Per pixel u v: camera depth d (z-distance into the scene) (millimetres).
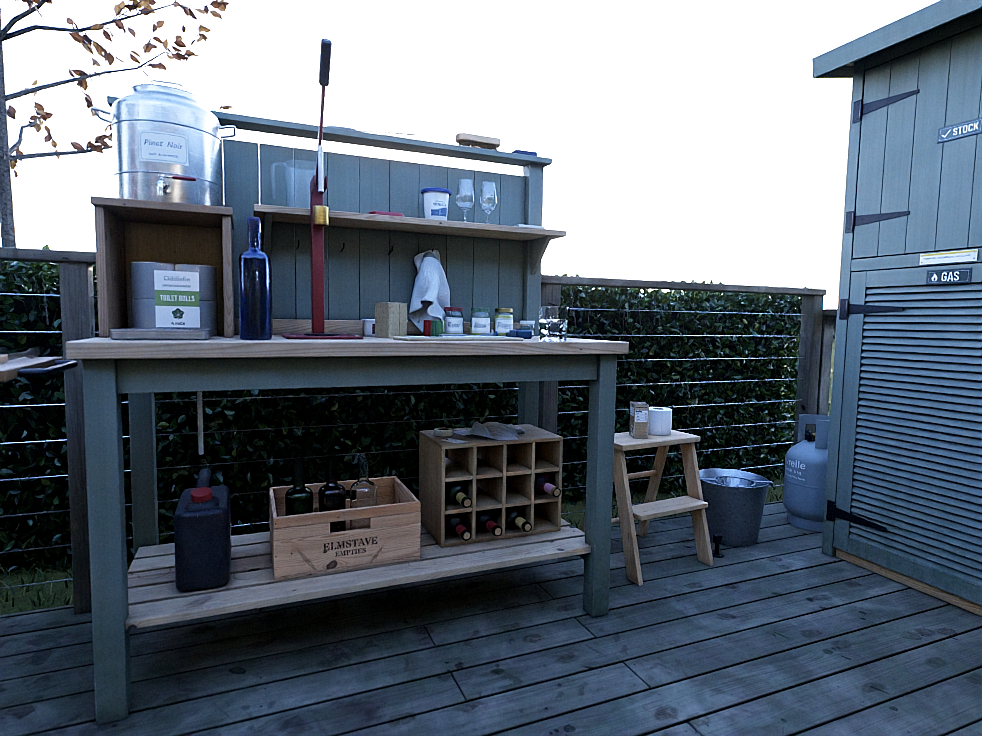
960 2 1744
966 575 1892
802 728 1335
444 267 2093
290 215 1739
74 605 1782
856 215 2198
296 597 1473
